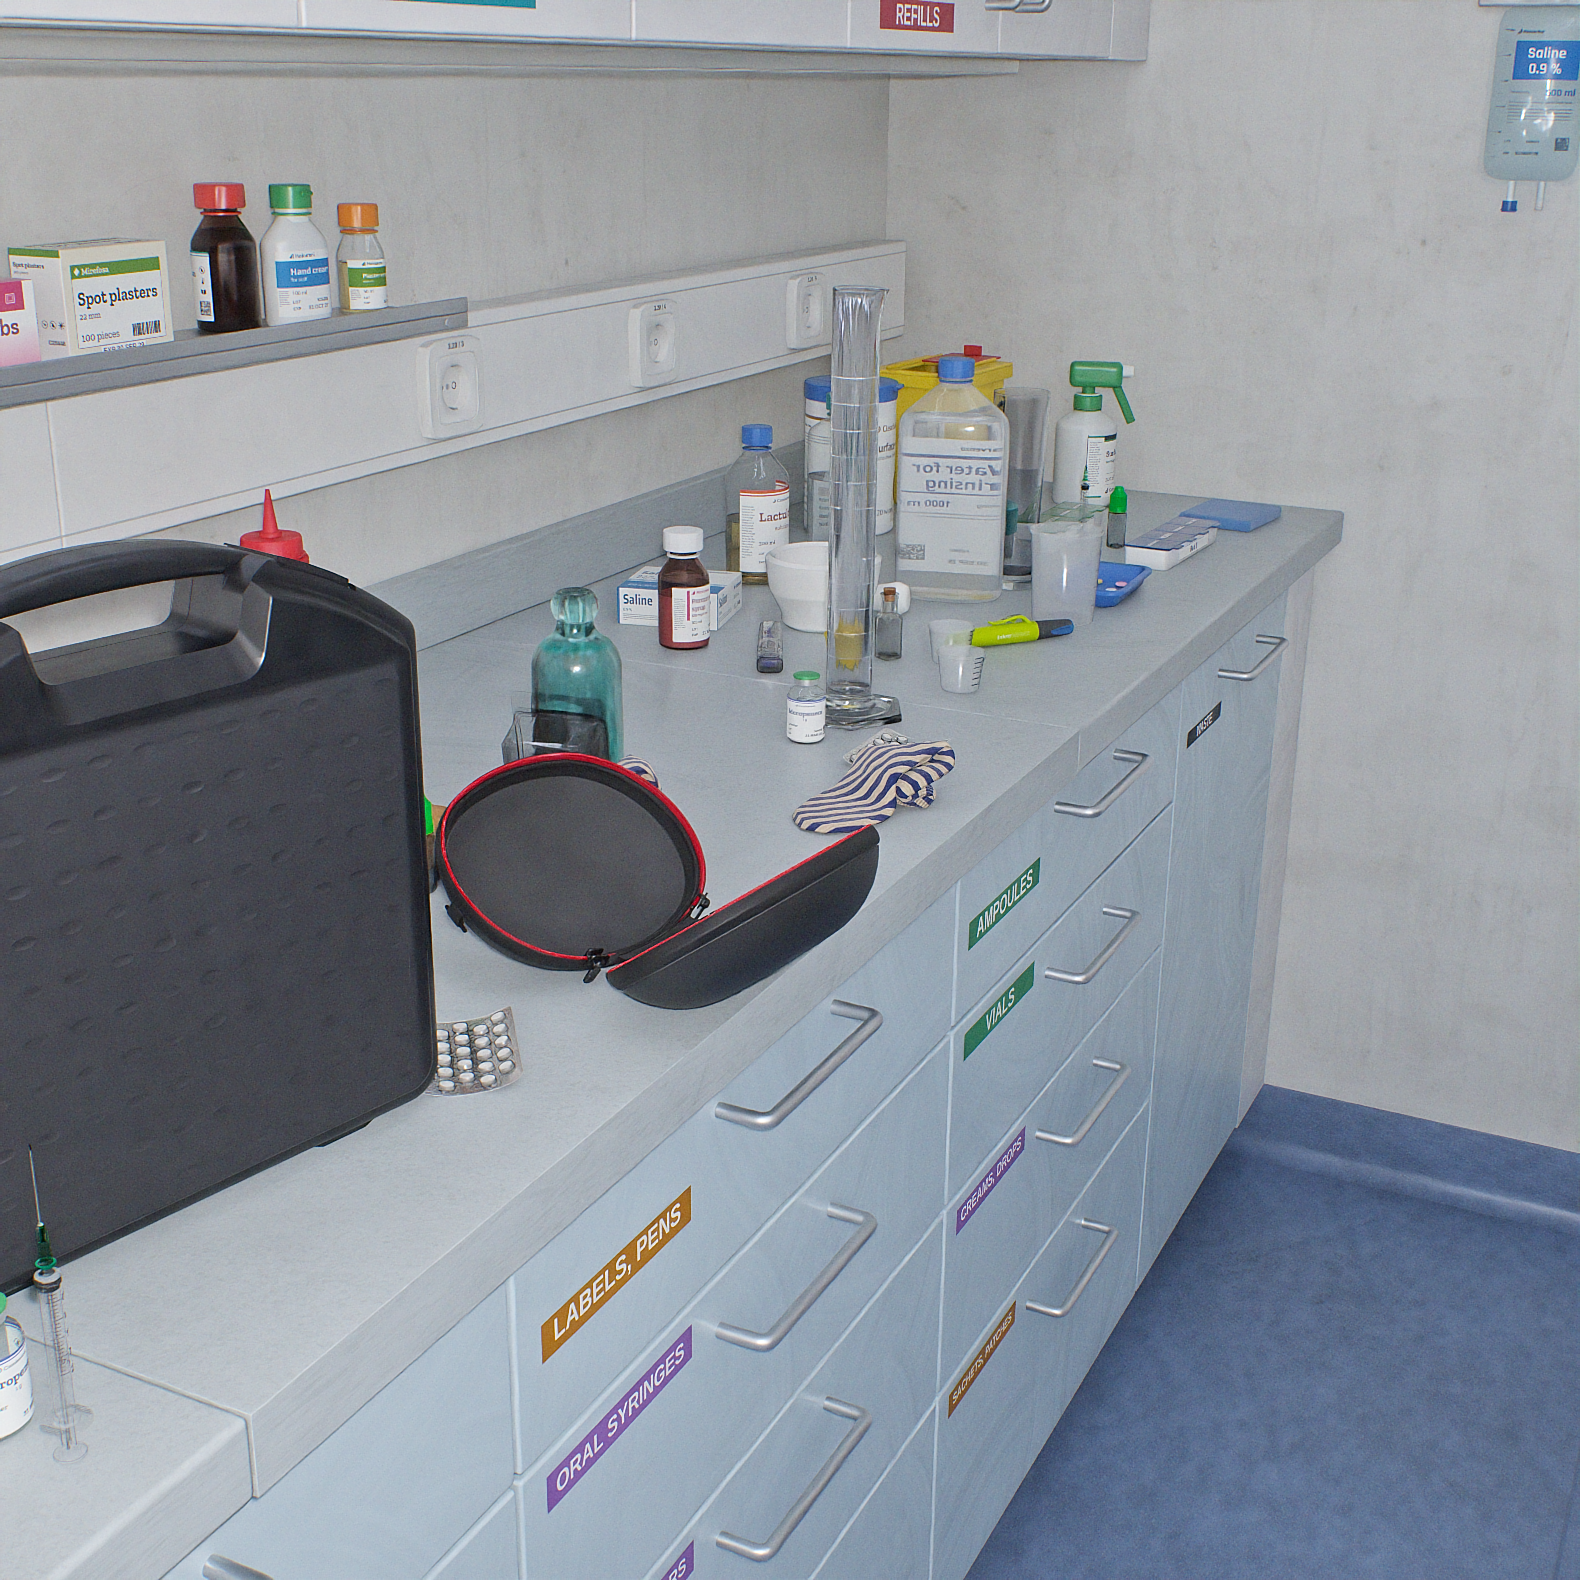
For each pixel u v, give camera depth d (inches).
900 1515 64.69
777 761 61.30
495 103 72.58
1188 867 85.71
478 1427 39.94
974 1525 72.46
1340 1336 93.83
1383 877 102.55
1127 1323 94.61
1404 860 101.79
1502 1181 104.41
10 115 53.58
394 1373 34.78
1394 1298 96.81
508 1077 41.50
